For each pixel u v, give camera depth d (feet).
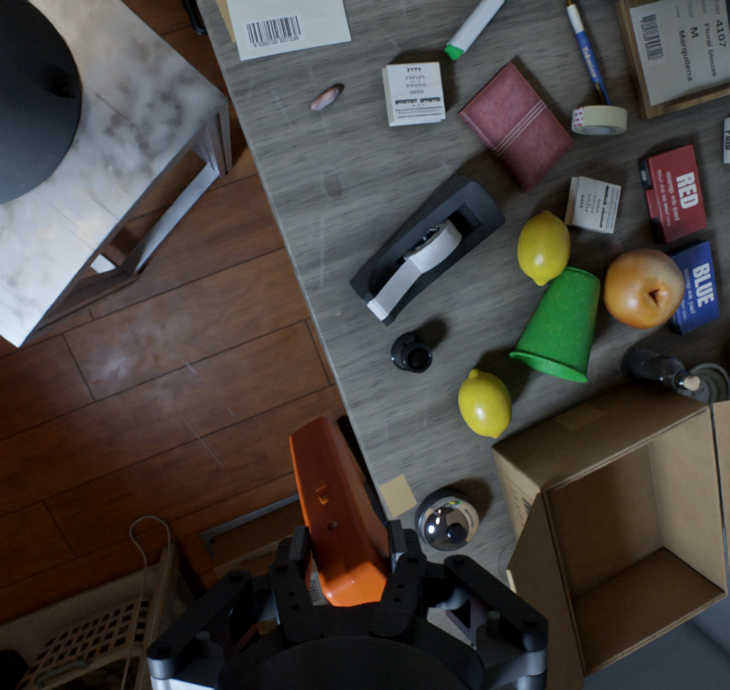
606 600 2.171
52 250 1.921
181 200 3.816
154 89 1.890
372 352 1.829
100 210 1.934
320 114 1.630
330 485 0.966
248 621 0.690
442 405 1.930
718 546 1.946
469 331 1.896
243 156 4.276
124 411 4.467
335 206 1.700
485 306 1.891
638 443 1.710
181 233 4.288
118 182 1.929
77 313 2.692
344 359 1.811
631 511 2.241
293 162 1.642
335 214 1.705
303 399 4.816
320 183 1.674
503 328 1.925
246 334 4.581
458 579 0.670
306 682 0.387
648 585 2.162
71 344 4.254
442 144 1.737
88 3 1.775
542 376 2.004
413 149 1.719
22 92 1.531
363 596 0.785
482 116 1.705
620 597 2.159
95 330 4.279
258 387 4.699
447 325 1.872
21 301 1.930
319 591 4.305
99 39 1.809
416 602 0.612
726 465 1.813
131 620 4.117
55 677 3.694
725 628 3.600
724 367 2.222
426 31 1.648
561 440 1.880
